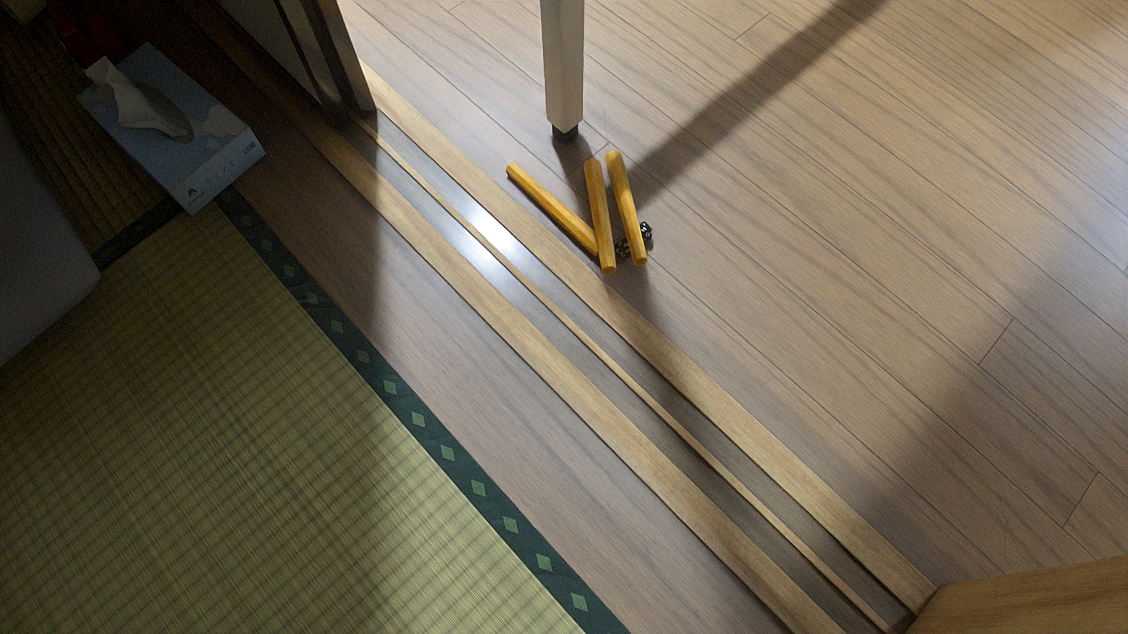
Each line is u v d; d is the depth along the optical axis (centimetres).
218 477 63.0
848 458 62.7
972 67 82.1
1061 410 64.0
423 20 86.4
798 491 61.3
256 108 81.1
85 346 68.8
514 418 64.9
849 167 75.9
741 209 73.9
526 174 74.5
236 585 59.0
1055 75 81.7
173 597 58.6
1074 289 69.3
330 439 64.4
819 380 65.9
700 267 71.1
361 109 78.2
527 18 86.1
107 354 68.3
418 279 71.1
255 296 70.7
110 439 64.6
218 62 84.6
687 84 81.2
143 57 78.9
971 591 51.4
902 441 63.2
